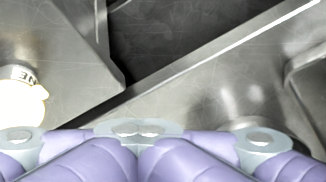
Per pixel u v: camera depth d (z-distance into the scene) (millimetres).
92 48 733
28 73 734
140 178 147
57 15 690
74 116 815
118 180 142
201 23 1106
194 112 821
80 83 771
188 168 136
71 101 794
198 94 796
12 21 694
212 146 151
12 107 718
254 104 815
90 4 883
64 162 138
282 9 721
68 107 802
